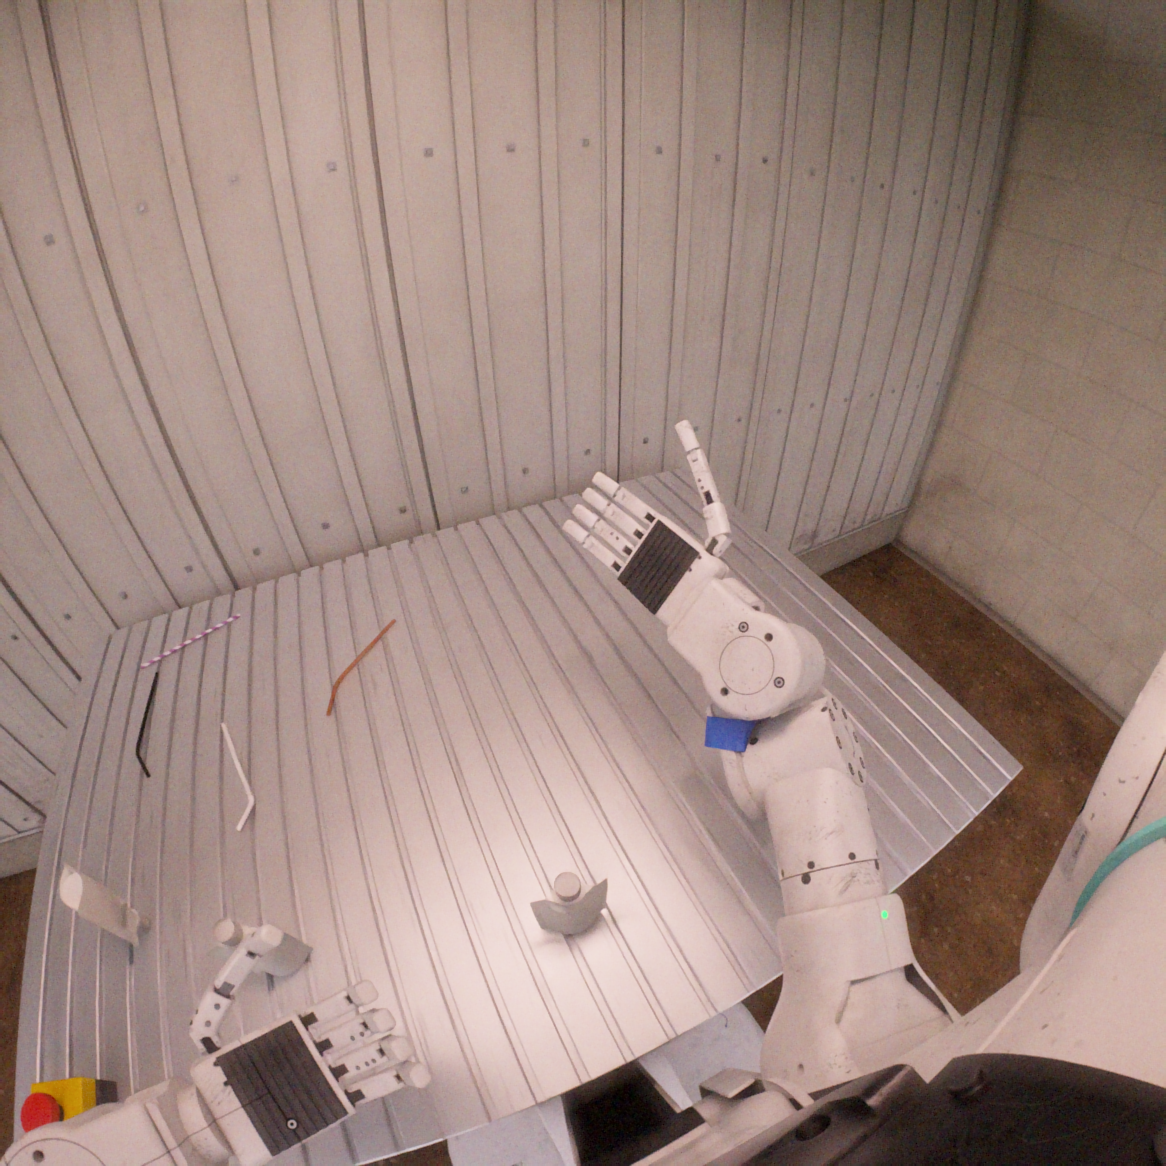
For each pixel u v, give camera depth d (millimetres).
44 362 557
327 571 901
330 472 931
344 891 484
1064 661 1599
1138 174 860
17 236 444
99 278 544
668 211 920
